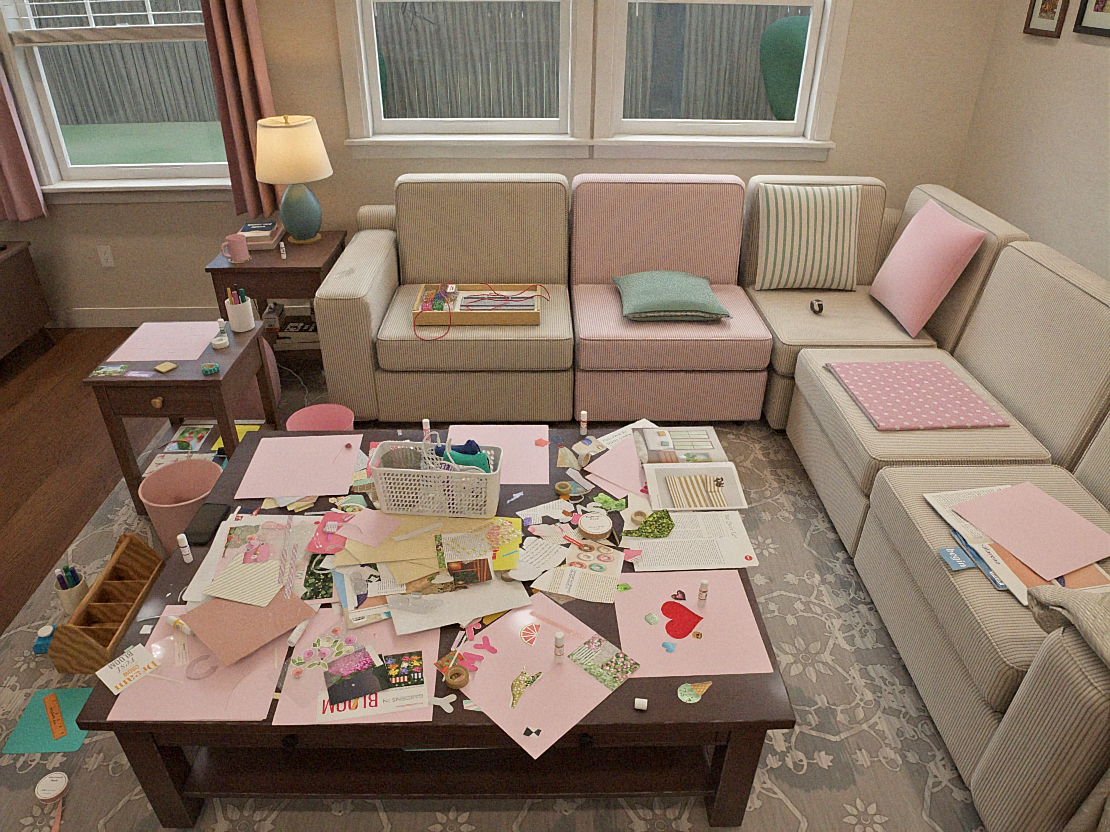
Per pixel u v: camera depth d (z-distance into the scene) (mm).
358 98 3429
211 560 1787
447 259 3353
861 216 3308
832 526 2604
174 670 1508
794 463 2932
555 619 1643
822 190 3189
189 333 2614
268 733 1423
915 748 1854
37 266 3834
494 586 1722
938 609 1808
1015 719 1497
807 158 3603
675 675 1514
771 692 1478
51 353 3740
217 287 3187
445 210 3266
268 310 3568
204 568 1763
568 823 1693
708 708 1446
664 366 2946
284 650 1558
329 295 2796
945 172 3656
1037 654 1447
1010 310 2535
